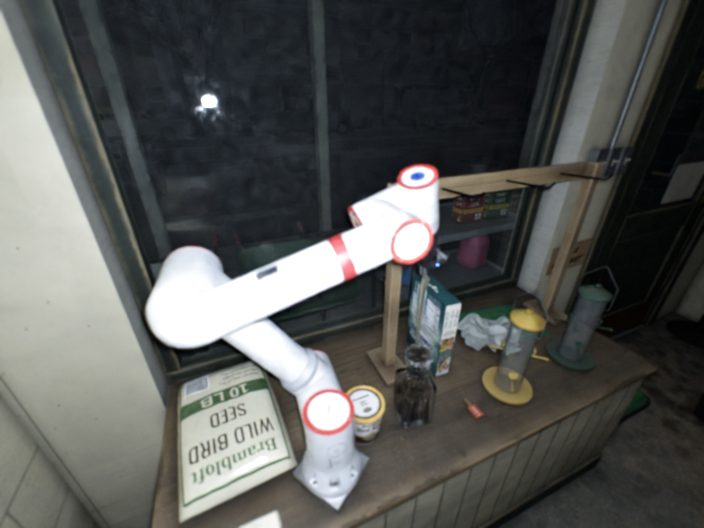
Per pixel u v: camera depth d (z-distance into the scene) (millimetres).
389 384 1020
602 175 1314
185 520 665
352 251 497
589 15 1074
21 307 700
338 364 1115
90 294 743
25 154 597
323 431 646
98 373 832
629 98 1153
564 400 970
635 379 1041
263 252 2133
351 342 1217
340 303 1517
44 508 827
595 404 1039
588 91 1131
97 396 858
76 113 674
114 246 807
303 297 503
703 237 1982
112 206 770
